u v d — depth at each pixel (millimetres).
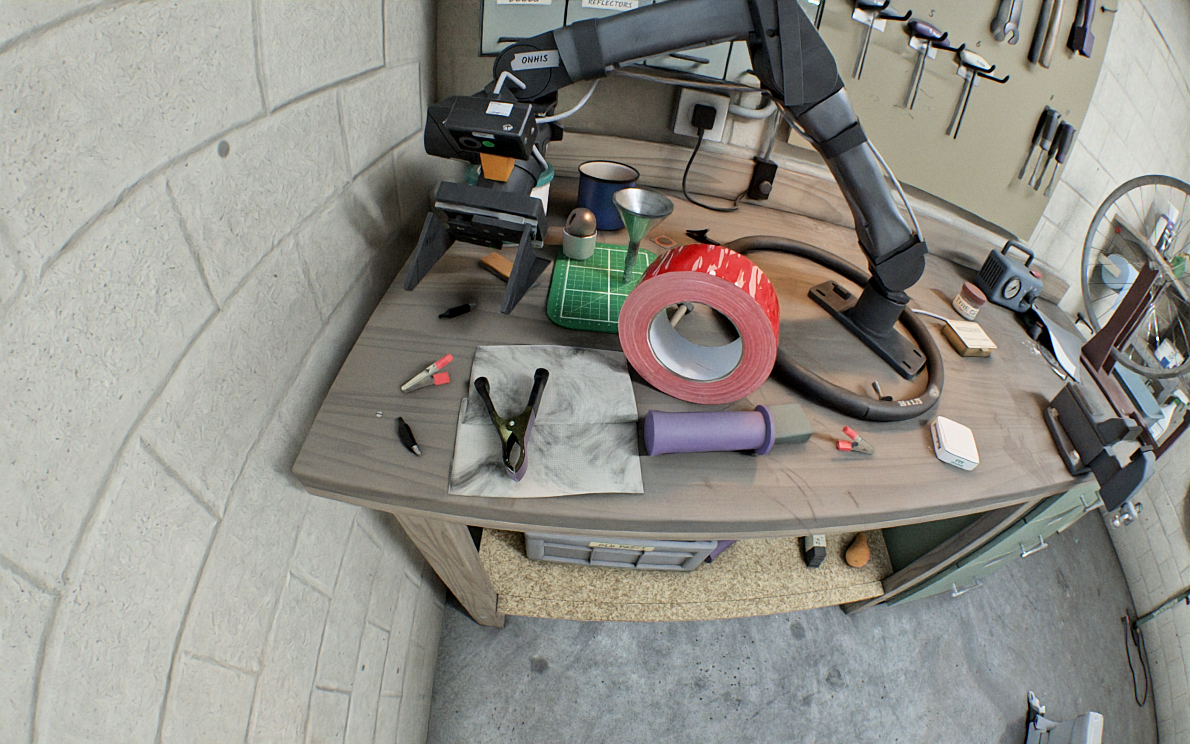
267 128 255
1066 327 733
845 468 341
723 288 293
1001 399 445
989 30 401
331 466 285
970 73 476
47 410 86
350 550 488
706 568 930
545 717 790
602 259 529
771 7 244
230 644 220
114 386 141
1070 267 763
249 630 251
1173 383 633
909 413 374
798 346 458
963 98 519
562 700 828
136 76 104
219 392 252
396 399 341
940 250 781
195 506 215
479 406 347
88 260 111
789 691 858
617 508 298
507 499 292
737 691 865
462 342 400
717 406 380
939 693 783
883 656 908
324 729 326
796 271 587
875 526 333
